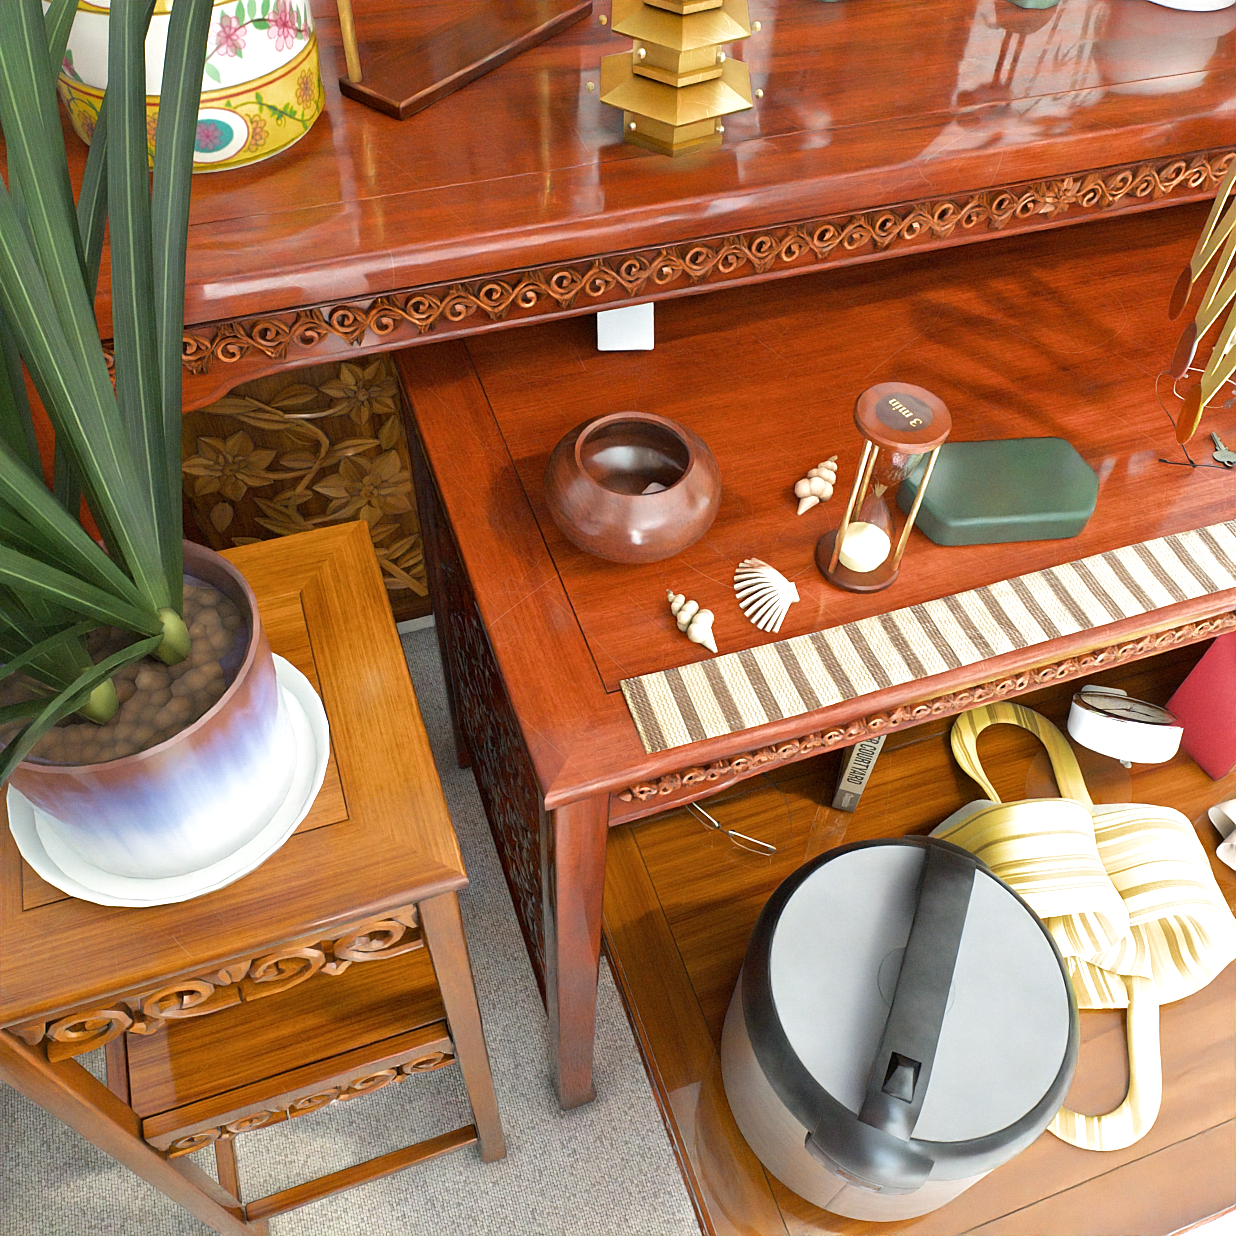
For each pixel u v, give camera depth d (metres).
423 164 0.839
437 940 0.824
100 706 0.633
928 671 0.825
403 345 0.872
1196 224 1.217
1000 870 1.118
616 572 0.878
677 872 1.228
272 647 0.851
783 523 0.917
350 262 0.767
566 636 0.836
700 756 0.783
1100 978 1.159
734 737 0.786
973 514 0.886
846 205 0.875
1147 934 1.184
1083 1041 1.130
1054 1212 1.031
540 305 0.890
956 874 0.913
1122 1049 1.126
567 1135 1.421
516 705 0.798
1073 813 1.145
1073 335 1.087
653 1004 1.137
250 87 0.784
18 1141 1.394
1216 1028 1.143
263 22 0.764
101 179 0.611
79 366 0.554
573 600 0.859
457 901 0.791
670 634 0.842
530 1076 1.464
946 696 0.866
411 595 1.796
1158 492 0.956
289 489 1.537
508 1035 1.496
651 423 0.876
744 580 0.877
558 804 0.766
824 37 0.993
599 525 0.822
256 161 0.832
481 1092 1.154
